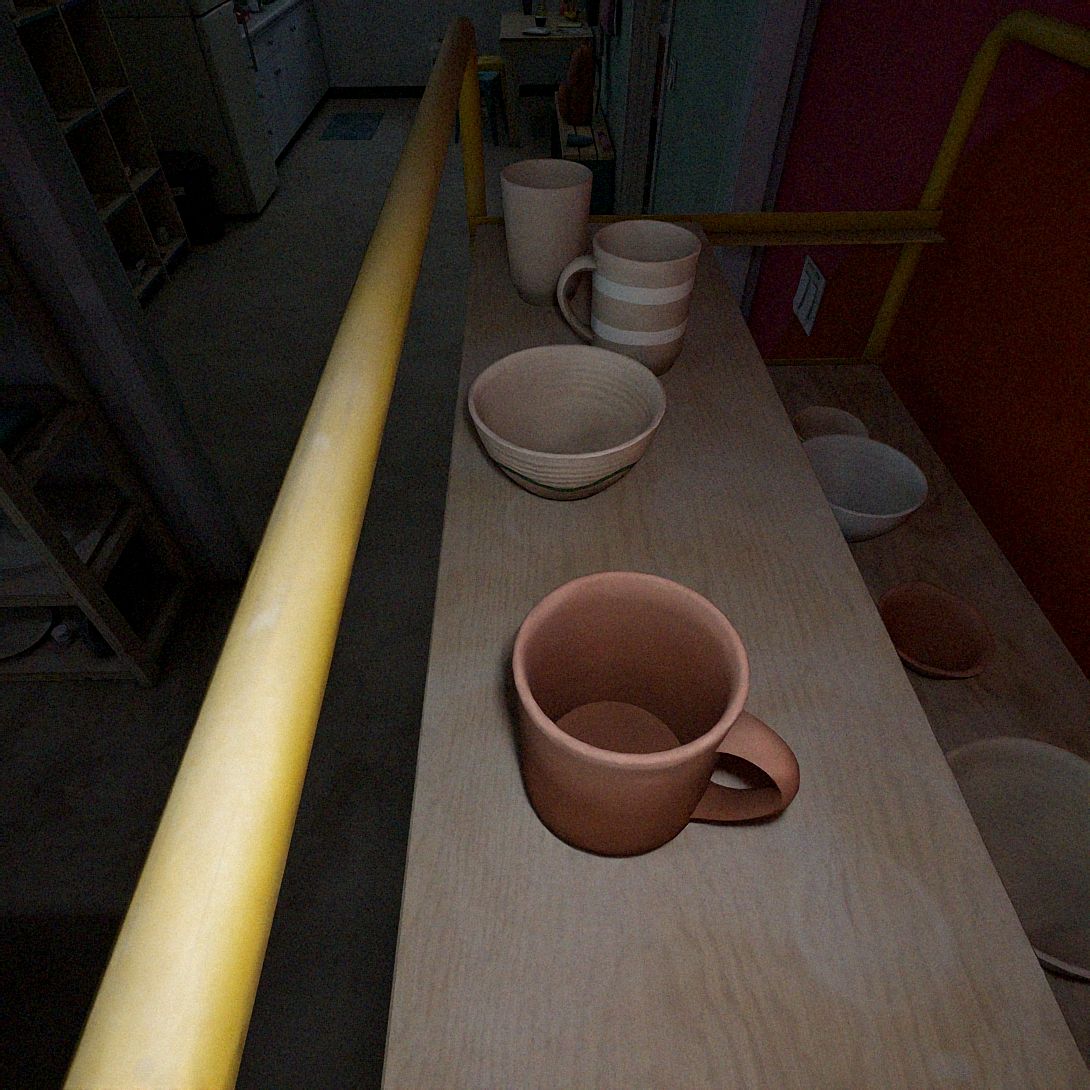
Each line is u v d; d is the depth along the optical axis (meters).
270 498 2.745
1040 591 0.757
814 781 0.339
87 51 3.587
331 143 5.873
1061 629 0.728
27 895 1.722
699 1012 0.273
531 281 0.655
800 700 0.370
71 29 3.519
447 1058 0.263
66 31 3.197
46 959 1.624
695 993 0.277
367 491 0.204
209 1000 0.107
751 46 1.386
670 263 0.508
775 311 1.557
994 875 0.308
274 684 0.144
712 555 0.445
